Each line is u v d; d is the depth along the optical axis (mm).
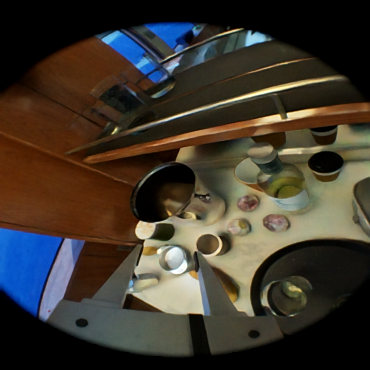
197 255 198
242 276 439
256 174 524
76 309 86
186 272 529
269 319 96
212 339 79
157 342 74
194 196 394
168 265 571
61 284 1244
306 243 382
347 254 336
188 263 539
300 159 469
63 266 1334
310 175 459
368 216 270
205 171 673
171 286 533
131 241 682
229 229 474
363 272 300
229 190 578
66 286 1196
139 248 196
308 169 469
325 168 348
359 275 302
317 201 423
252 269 434
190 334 82
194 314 96
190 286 500
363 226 322
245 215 512
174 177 543
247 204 482
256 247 455
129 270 155
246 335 83
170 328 85
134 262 168
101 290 125
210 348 73
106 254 1453
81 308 88
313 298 330
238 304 410
